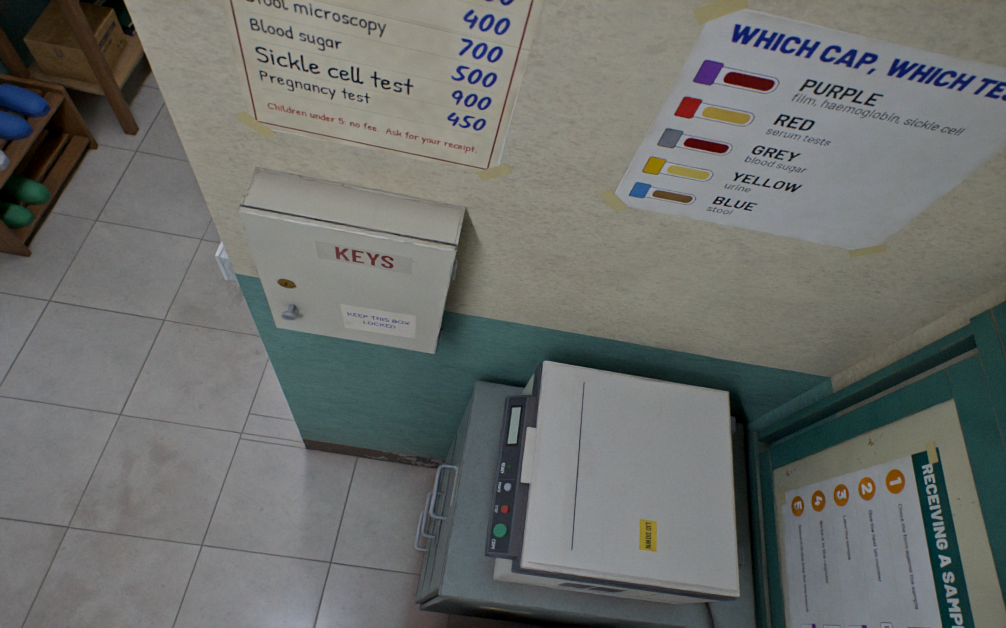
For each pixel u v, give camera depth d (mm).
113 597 1907
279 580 2006
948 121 650
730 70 624
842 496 1078
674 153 734
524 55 635
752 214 816
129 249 2470
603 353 1244
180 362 2289
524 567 947
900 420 984
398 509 2173
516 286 1049
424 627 2012
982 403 842
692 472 1058
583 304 1078
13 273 2343
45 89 2373
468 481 1245
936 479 894
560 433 1054
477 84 675
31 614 1852
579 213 856
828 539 1091
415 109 717
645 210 835
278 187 831
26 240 2415
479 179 816
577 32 606
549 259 965
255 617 1946
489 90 680
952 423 887
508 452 1063
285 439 2224
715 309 1044
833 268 905
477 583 1158
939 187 736
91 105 2771
